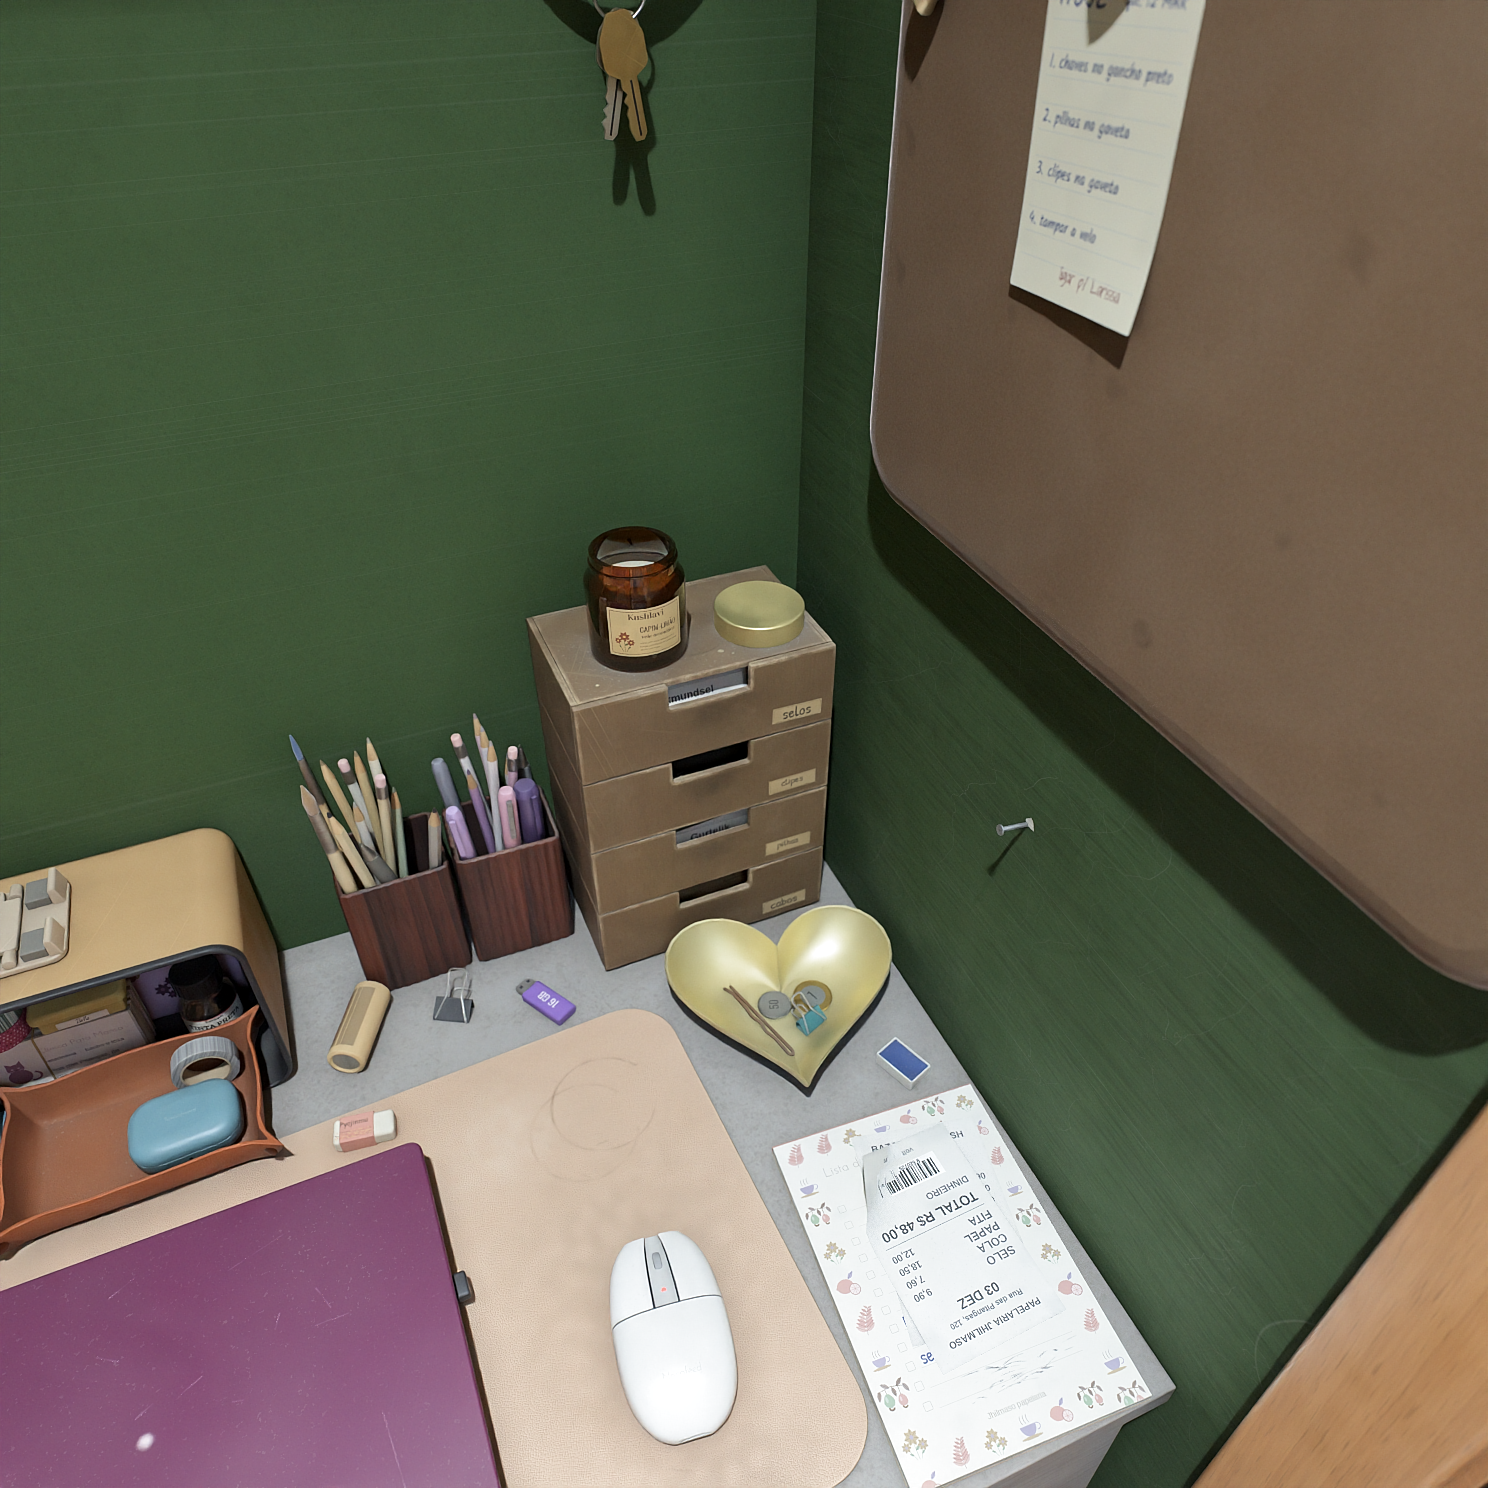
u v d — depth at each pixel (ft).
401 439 1.981
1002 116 1.340
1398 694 1.023
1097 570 1.386
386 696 2.285
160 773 2.188
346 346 1.852
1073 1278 1.965
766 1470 1.743
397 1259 1.897
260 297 1.758
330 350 1.846
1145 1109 1.729
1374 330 0.955
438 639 2.253
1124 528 1.319
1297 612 1.109
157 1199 2.096
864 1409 1.811
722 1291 1.959
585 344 2.009
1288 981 1.363
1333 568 1.056
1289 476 1.077
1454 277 0.879
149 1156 2.075
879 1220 2.040
